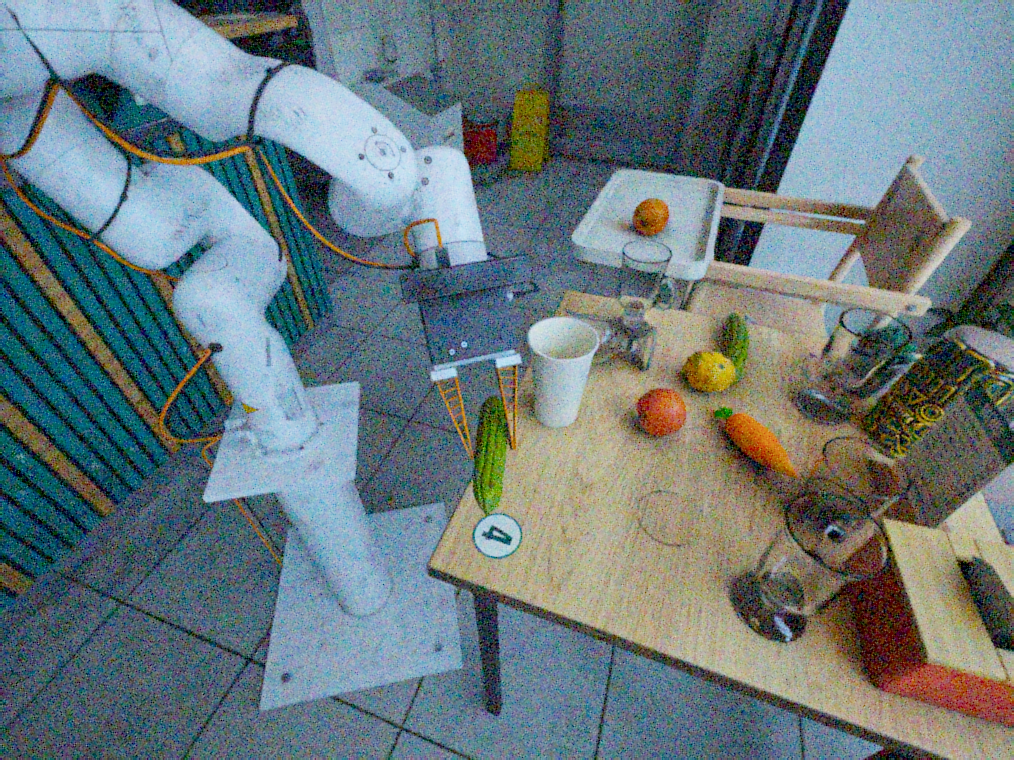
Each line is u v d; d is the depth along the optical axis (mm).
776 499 572
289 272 1731
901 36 1026
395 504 1401
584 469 607
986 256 1233
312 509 834
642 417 642
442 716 1014
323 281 1922
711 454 623
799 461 614
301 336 1874
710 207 1099
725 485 587
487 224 2806
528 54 3206
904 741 399
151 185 521
